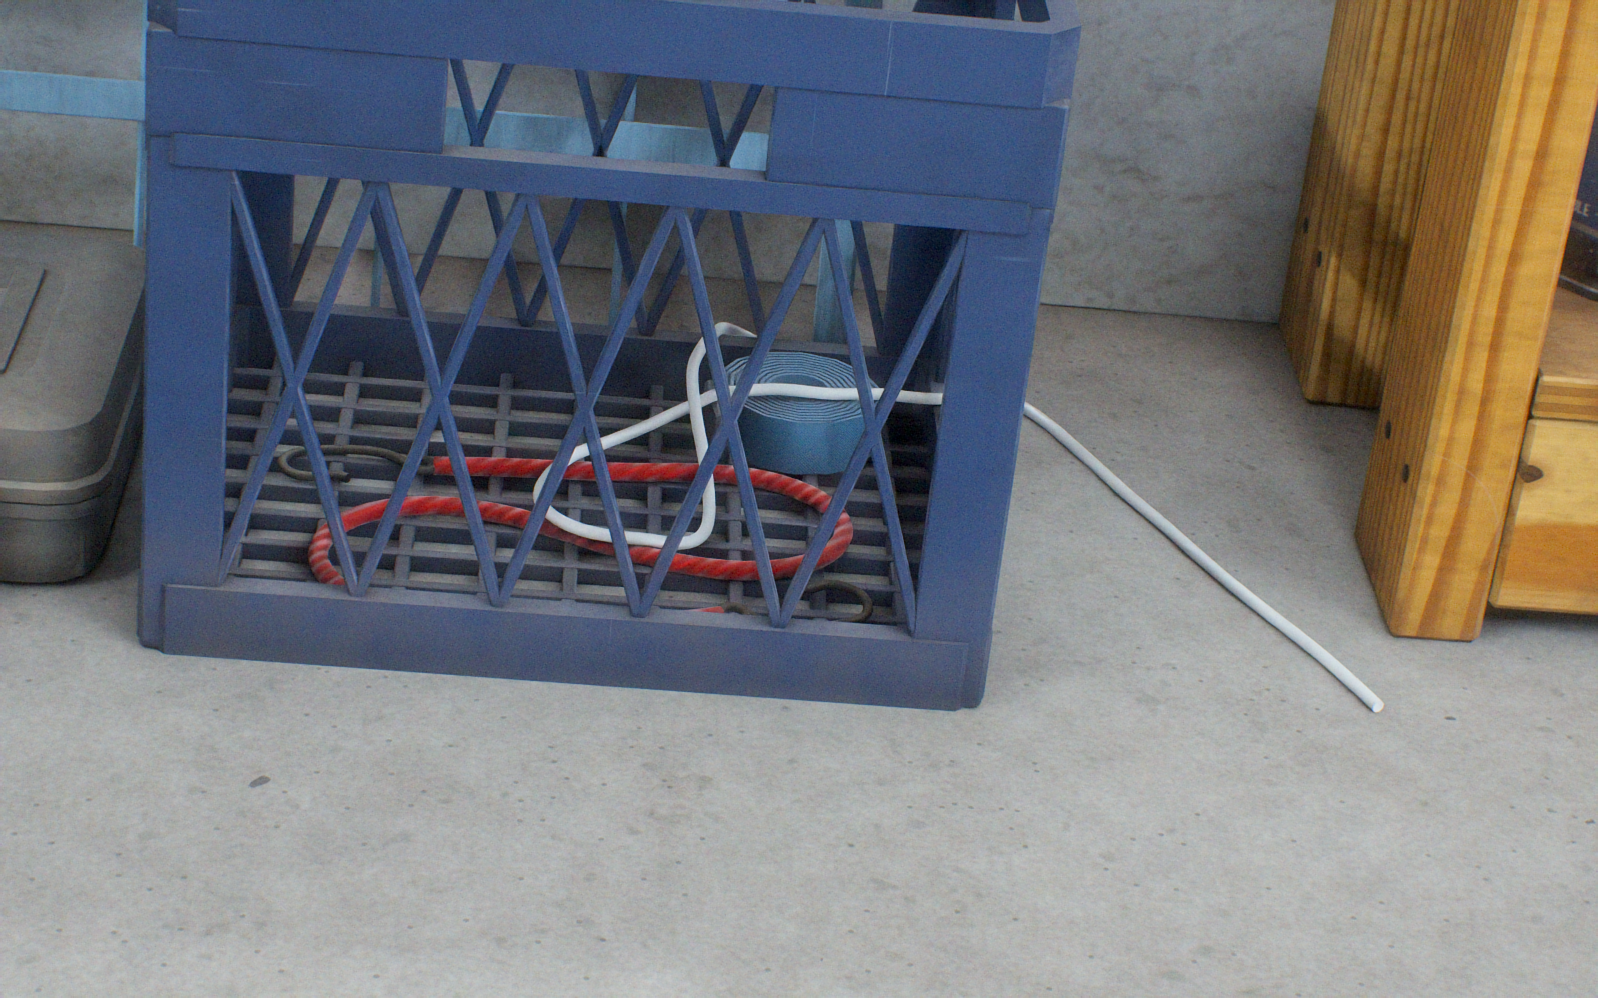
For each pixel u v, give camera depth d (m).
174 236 1.243
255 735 1.275
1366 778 1.326
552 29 1.208
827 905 1.214
